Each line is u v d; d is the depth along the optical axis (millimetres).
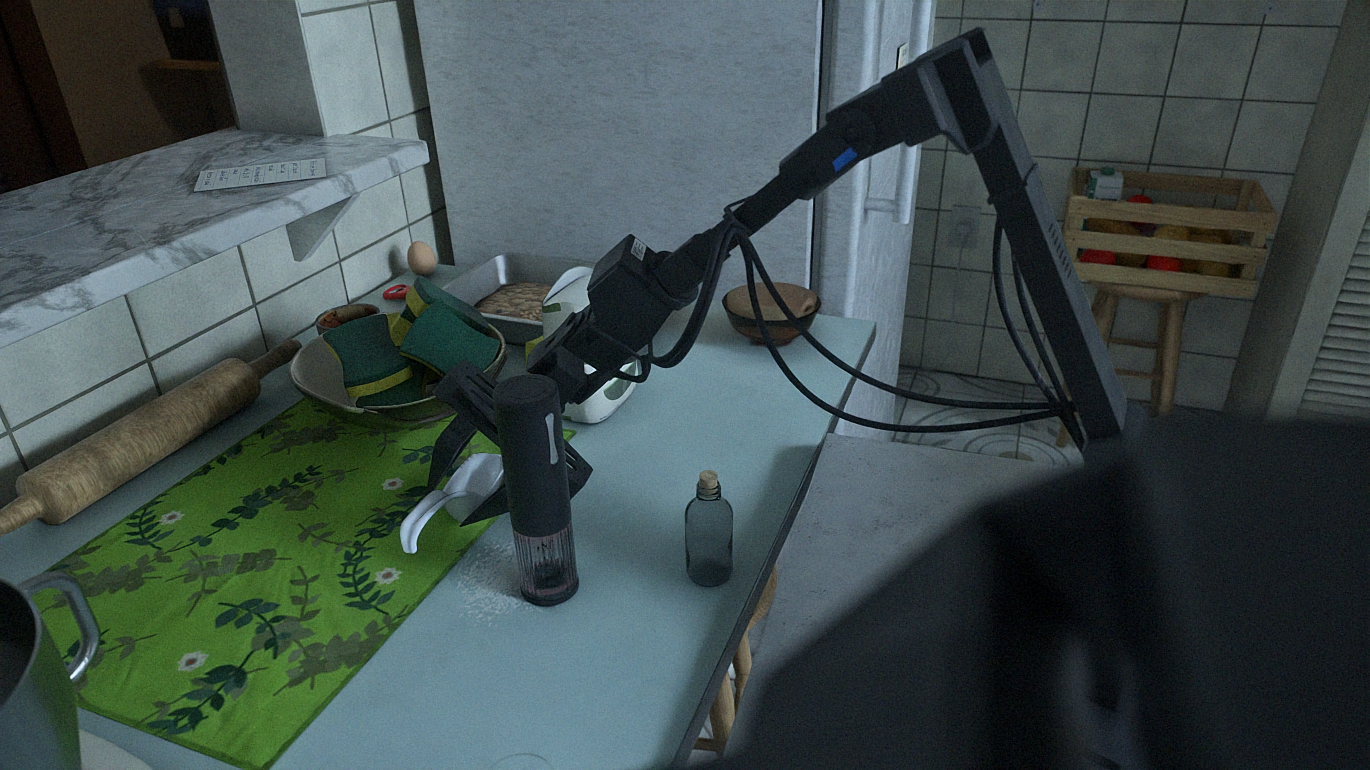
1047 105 2221
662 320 686
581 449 935
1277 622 75
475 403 747
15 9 2012
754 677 631
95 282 790
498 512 785
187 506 861
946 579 114
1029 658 109
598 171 1302
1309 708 67
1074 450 2276
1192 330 2344
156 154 1154
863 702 103
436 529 821
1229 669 71
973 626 105
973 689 96
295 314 1217
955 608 107
